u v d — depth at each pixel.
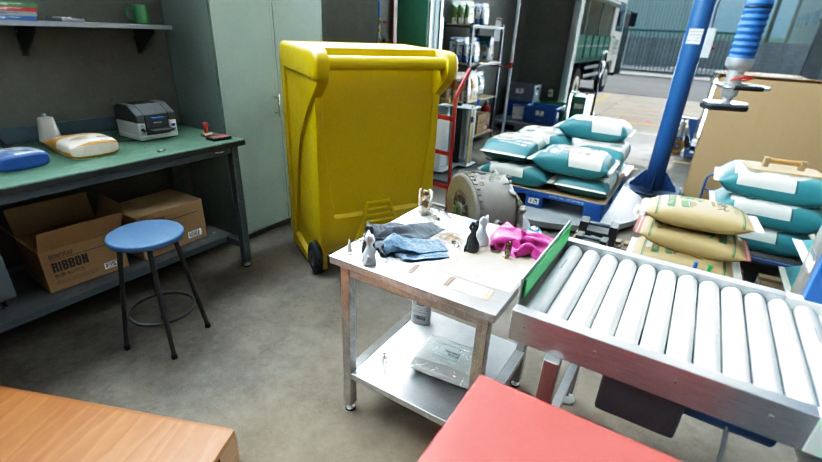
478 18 5.697
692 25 3.938
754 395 0.945
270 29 2.816
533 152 3.841
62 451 1.418
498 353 1.849
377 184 2.689
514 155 3.732
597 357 1.109
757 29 2.896
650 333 1.148
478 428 0.920
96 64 2.456
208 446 1.458
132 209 2.485
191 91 2.777
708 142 4.152
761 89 2.867
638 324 1.188
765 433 0.960
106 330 2.188
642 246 2.726
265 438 1.659
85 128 2.445
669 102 4.230
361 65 2.221
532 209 3.739
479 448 0.876
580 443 0.897
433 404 1.582
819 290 1.275
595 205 3.498
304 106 2.400
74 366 1.955
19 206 2.212
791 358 1.080
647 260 1.496
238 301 2.463
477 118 6.112
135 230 1.936
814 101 3.689
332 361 2.056
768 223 2.794
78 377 1.897
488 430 0.917
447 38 5.574
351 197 2.641
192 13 2.532
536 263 1.285
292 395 1.857
